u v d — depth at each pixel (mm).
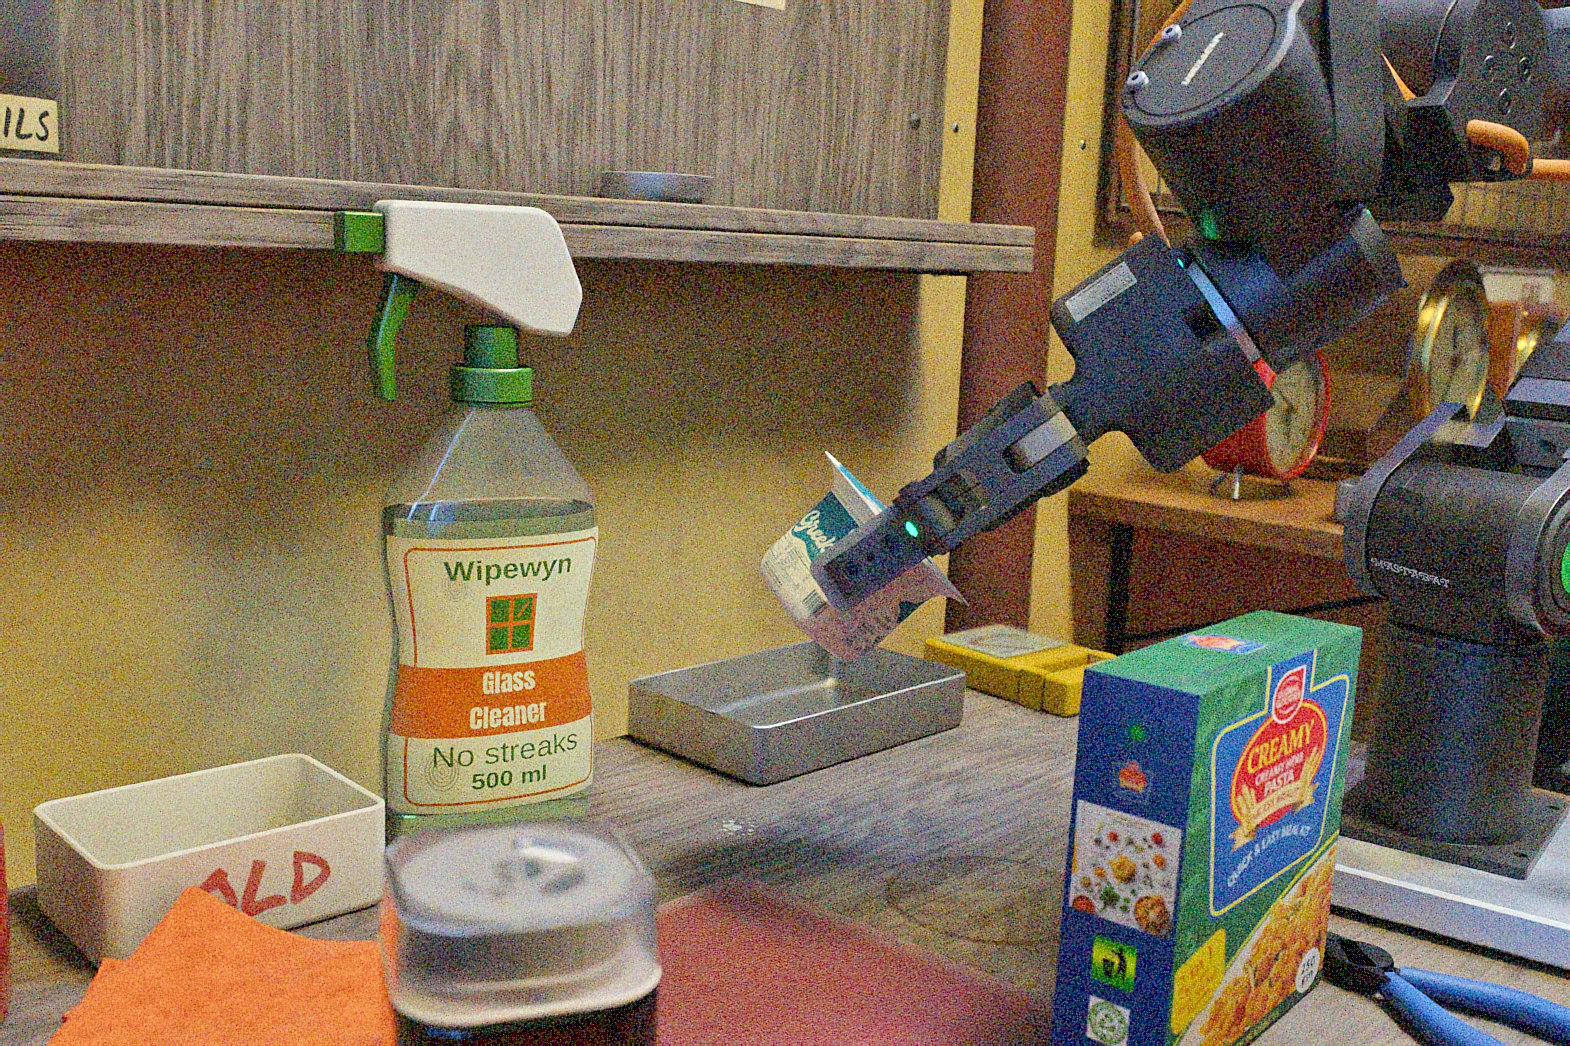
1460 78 509
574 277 629
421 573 609
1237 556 1375
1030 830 683
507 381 616
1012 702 879
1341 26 482
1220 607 1367
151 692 673
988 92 1025
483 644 623
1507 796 616
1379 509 631
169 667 677
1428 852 616
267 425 693
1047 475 497
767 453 925
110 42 606
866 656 876
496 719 630
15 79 526
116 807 577
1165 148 485
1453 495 611
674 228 732
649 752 766
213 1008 470
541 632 636
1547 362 652
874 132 930
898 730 788
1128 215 1137
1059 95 1041
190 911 508
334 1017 456
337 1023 452
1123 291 525
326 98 675
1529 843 623
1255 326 516
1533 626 592
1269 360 529
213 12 634
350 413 721
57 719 645
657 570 876
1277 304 513
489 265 609
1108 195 1118
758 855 642
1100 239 1144
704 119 832
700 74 825
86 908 518
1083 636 1212
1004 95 1022
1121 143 548
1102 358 521
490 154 739
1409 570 622
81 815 569
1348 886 602
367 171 694
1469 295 1335
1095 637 1225
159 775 681
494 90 735
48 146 542
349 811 595
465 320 759
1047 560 1159
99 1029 457
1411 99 516
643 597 872
